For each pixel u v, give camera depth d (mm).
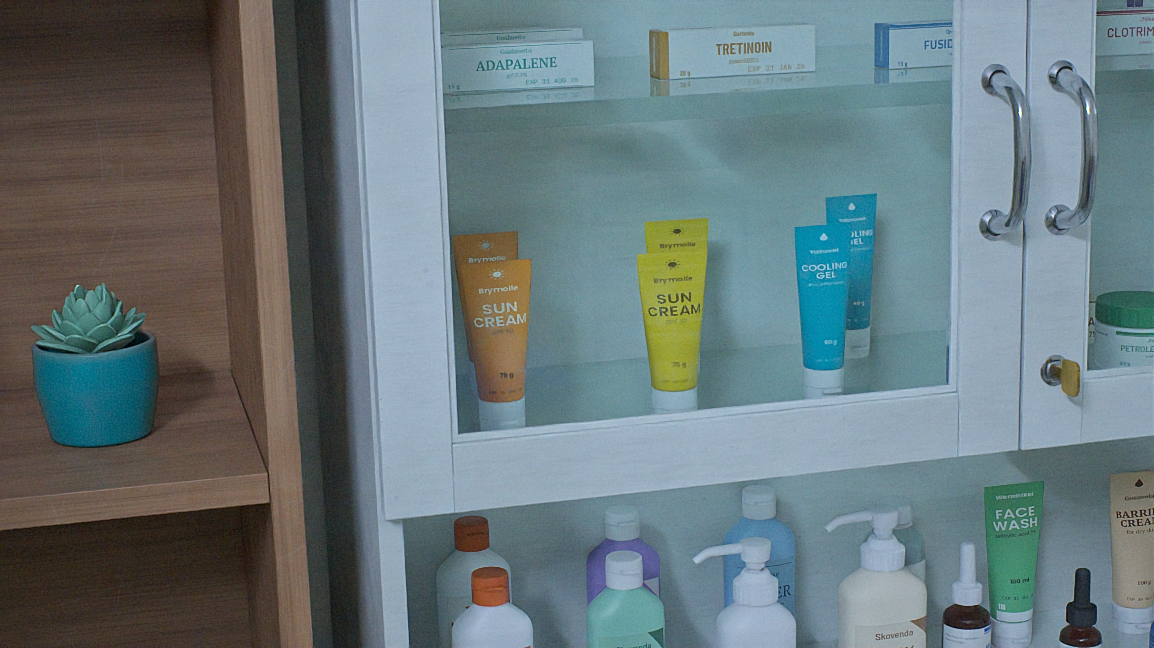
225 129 1345
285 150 1502
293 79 1492
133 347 1288
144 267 1462
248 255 1242
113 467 1252
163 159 1449
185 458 1267
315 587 1581
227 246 1420
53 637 1503
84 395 1278
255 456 1267
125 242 1454
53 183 1432
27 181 1427
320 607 1586
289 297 1208
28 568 1487
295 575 1246
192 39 1436
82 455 1280
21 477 1236
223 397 1413
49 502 1200
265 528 1297
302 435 1552
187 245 1466
